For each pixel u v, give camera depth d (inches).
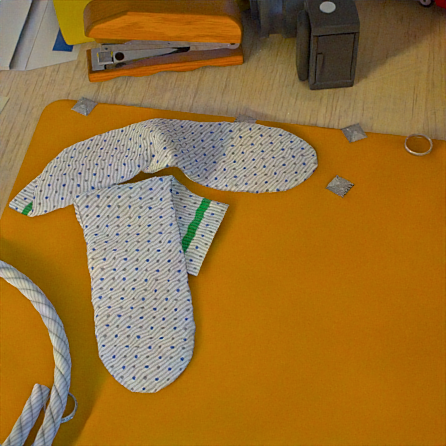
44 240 25.30
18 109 28.23
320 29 26.26
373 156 26.62
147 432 22.01
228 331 23.50
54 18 30.48
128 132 27.11
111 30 27.12
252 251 24.87
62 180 25.76
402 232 25.07
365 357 22.96
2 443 21.97
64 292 24.32
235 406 22.32
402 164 26.41
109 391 22.66
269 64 28.98
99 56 28.66
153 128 26.53
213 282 24.35
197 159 26.46
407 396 22.33
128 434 22.00
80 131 27.52
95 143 26.96
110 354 23.08
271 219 25.46
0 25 30.16
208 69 28.94
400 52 29.10
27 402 22.17
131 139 26.83
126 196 25.41
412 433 21.79
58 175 25.93
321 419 22.06
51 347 23.40
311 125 27.48
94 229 25.07
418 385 22.49
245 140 26.92
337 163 26.51
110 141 26.99
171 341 23.19
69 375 22.55
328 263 24.58
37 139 27.39
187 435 21.94
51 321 23.38
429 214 25.38
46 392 22.37
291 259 24.69
